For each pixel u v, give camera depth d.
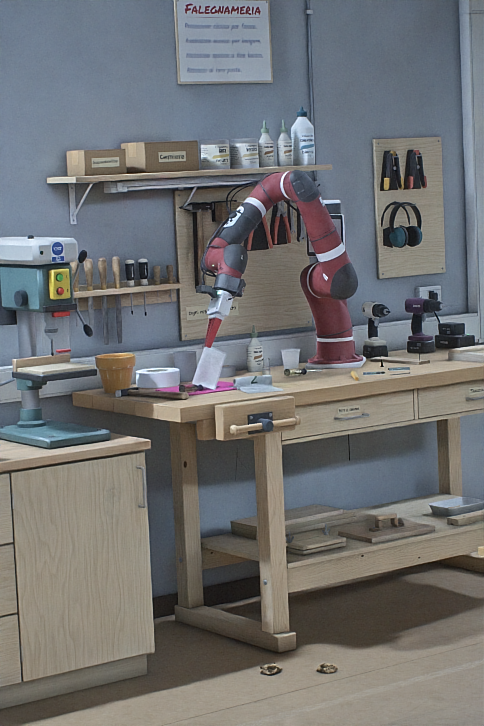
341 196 7.294
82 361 6.567
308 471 7.283
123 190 6.508
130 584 6.000
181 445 6.693
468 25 7.564
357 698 5.760
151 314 6.795
